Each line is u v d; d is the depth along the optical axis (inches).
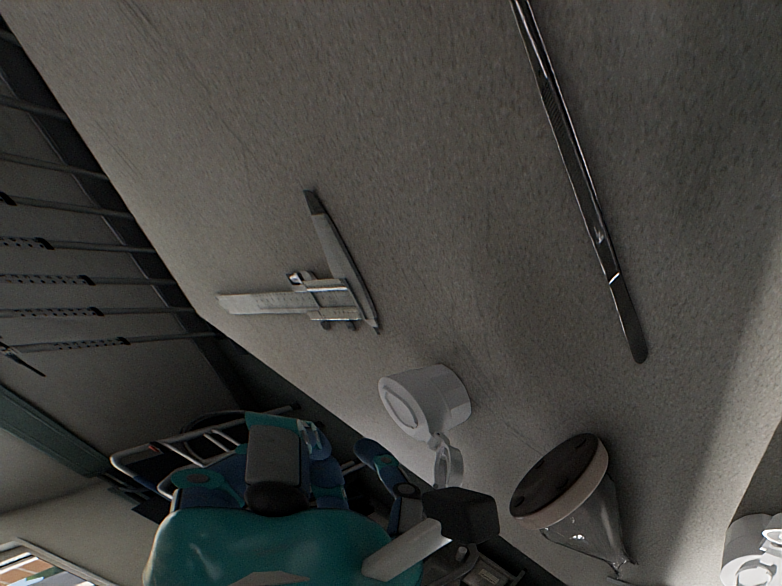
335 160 6.04
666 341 6.10
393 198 6.13
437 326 7.92
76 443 50.89
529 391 8.29
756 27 3.43
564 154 4.56
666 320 5.84
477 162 5.22
